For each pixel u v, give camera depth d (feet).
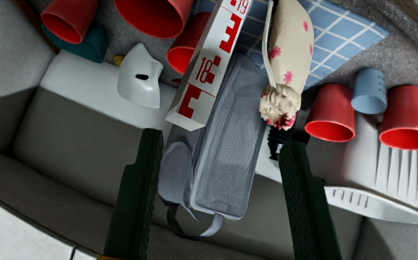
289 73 0.854
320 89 1.446
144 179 0.332
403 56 0.890
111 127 2.319
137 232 0.276
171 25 1.055
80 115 2.283
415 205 1.259
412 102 0.971
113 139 2.300
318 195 0.339
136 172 0.335
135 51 1.813
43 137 2.168
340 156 1.477
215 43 0.702
